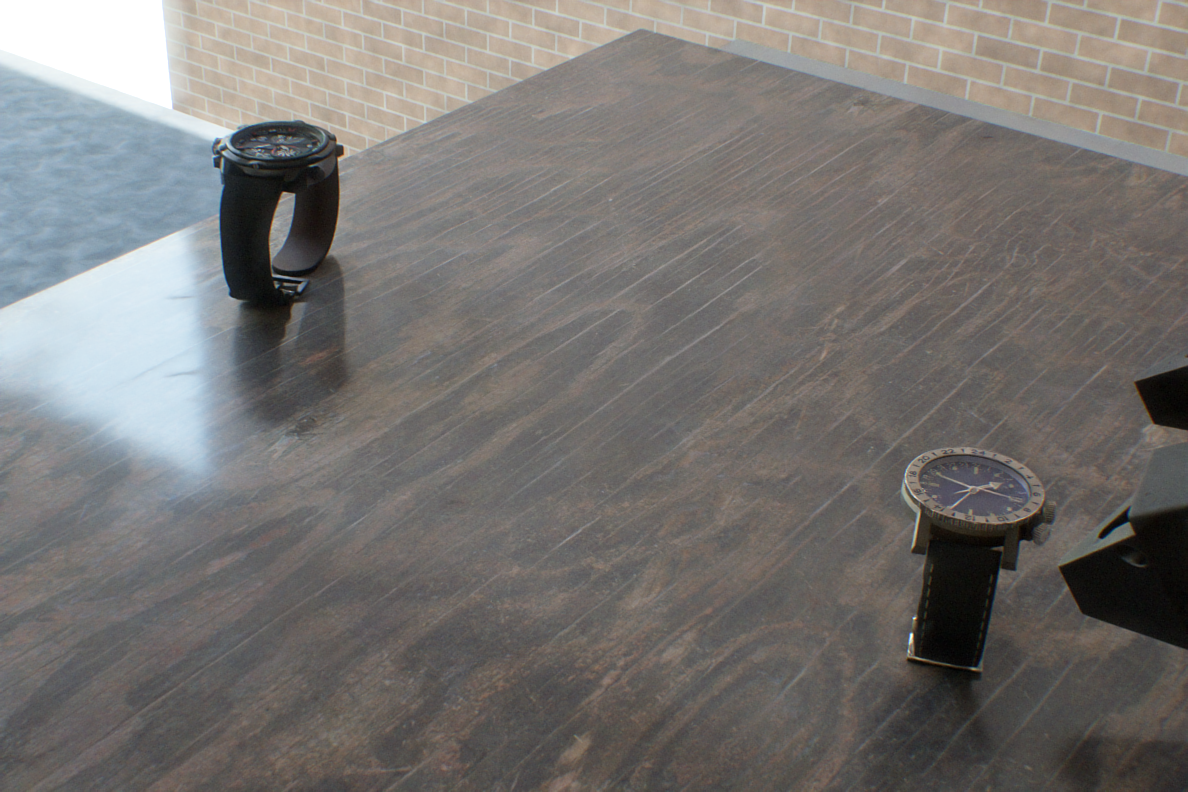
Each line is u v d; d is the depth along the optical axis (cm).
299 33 689.8
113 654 52.9
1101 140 91.6
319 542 58.2
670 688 52.3
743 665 53.3
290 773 48.7
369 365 68.5
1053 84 506.2
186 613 54.7
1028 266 77.7
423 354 69.3
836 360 69.9
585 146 88.2
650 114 92.2
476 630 54.4
